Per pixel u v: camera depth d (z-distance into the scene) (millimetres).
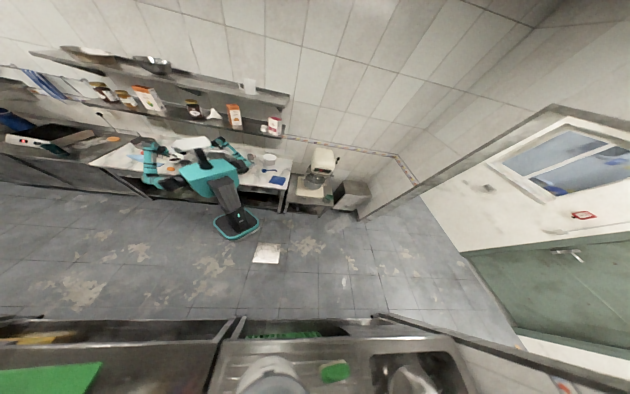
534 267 1806
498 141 995
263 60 1117
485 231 2217
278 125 1341
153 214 1920
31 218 1627
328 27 960
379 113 1441
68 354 637
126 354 666
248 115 1504
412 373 961
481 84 1154
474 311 1853
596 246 1487
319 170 1525
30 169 1495
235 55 1098
